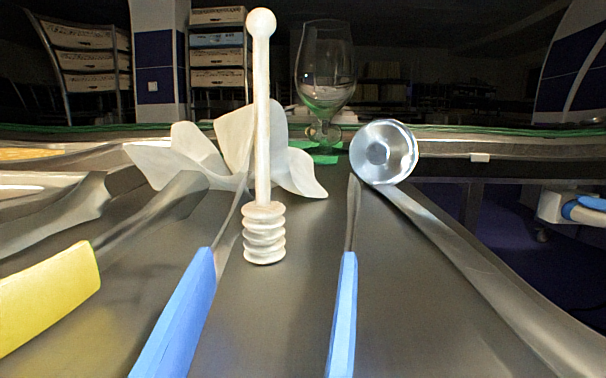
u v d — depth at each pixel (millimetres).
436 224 178
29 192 265
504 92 8275
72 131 908
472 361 85
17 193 266
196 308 85
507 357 86
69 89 2575
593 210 711
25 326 87
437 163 716
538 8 4847
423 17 5370
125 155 614
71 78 2551
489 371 81
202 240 169
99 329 96
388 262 146
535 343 84
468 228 811
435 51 8284
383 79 6259
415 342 95
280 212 140
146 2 2497
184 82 2859
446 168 718
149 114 2761
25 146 573
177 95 2715
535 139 847
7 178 310
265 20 119
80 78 2604
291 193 262
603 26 2547
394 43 7979
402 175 288
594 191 1797
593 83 2601
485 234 2426
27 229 141
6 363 89
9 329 84
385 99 6519
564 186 816
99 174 206
